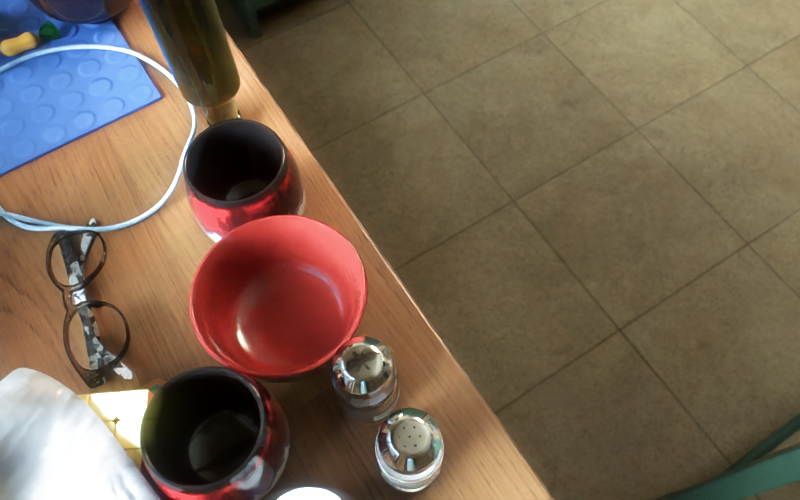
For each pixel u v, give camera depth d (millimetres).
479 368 1279
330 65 1605
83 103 625
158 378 511
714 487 955
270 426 416
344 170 1474
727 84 1585
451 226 1414
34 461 433
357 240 567
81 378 514
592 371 1277
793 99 1567
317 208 581
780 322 1323
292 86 1577
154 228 572
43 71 642
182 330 531
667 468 1199
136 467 422
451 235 1405
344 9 1686
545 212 1430
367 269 556
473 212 1429
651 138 1516
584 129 1526
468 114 1543
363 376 429
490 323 1319
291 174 505
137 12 681
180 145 609
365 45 1634
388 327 533
